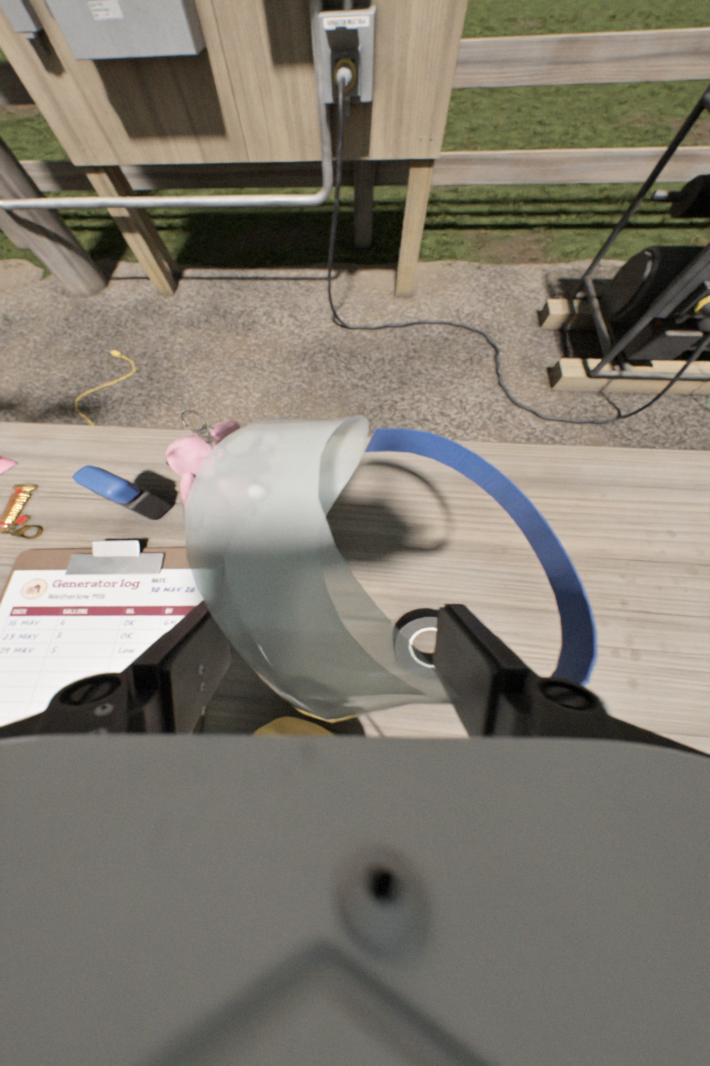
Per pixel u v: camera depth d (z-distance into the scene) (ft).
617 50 4.572
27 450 1.425
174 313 6.350
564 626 0.493
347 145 4.268
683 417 4.838
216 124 4.176
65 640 1.068
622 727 0.203
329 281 5.102
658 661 0.987
